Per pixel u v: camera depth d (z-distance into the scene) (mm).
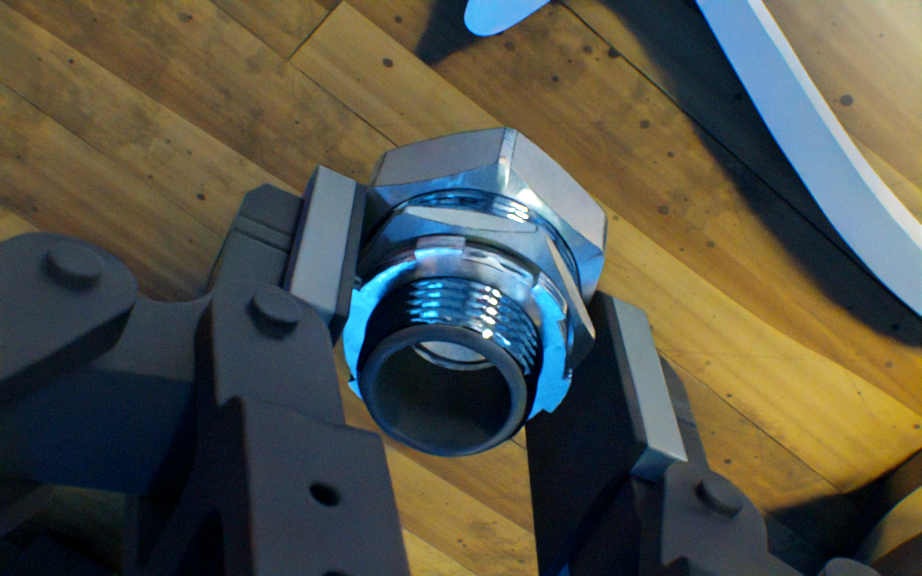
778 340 261
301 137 242
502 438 142
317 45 229
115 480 116
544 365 146
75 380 108
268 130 242
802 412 273
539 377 147
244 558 84
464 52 226
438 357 157
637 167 238
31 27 233
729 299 255
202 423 105
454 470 299
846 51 217
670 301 258
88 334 103
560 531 143
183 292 272
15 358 95
